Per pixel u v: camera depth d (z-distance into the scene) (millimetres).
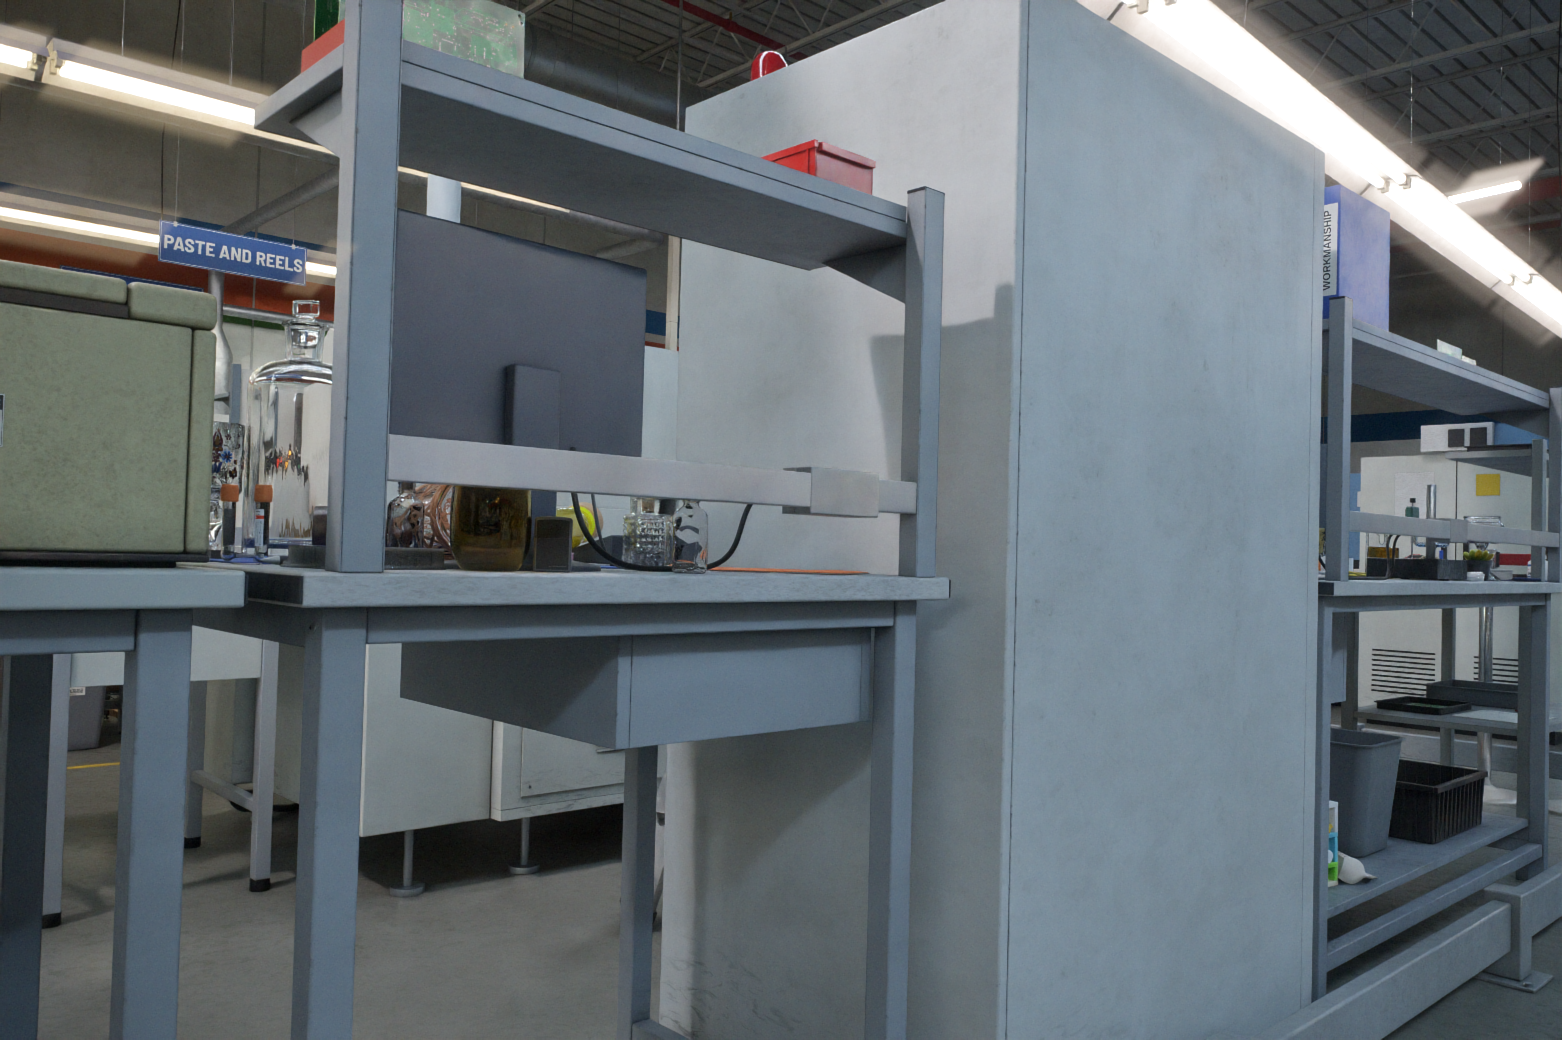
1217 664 1961
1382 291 2578
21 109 7739
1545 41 10284
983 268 1612
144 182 8240
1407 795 3077
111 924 2801
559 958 2652
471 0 1224
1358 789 2851
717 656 1365
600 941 2774
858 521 1767
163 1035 936
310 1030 1005
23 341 896
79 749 5044
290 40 8925
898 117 1737
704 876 1999
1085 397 1691
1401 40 10379
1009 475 1569
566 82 7939
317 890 1009
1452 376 2866
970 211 1632
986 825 1575
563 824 3932
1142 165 1797
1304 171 2190
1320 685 2324
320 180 6928
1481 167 13537
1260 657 2069
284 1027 2237
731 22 9549
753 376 1953
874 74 1776
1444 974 2361
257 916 2890
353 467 1000
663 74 8495
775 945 1865
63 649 892
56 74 4703
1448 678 4576
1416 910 2678
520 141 1201
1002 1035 1557
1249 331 2039
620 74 8155
